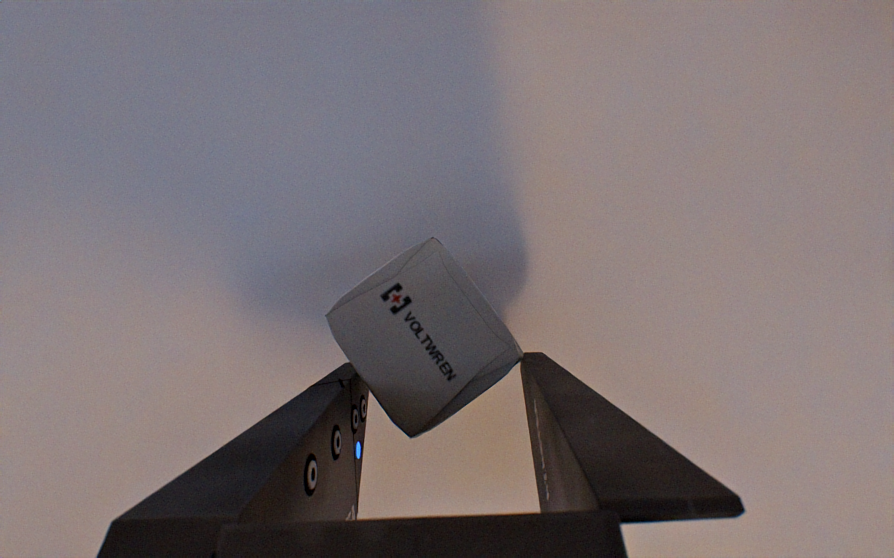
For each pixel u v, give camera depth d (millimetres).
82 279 217
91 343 214
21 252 220
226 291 212
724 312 199
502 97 211
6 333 217
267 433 109
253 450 100
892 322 194
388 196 211
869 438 192
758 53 206
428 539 67
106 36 225
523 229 206
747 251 200
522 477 199
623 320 201
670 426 197
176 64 222
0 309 218
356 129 214
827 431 193
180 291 214
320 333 208
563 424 102
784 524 191
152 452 209
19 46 227
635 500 73
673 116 206
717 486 75
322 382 147
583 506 83
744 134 203
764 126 203
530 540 66
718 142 204
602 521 67
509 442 200
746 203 201
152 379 212
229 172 216
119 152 220
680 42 208
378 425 204
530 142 209
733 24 207
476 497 199
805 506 191
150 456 209
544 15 213
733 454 194
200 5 223
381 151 213
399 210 210
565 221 205
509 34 213
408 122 213
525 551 65
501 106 211
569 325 202
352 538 68
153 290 214
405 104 214
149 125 220
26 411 214
